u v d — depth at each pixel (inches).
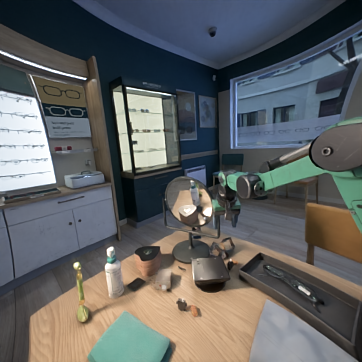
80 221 78.24
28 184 77.08
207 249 28.15
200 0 90.69
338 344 17.11
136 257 25.36
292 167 12.20
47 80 79.26
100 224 85.56
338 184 8.89
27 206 67.10
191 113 144.09
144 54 111.27
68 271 73.32
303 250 76.22
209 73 155.17
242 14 102.79
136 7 91.76
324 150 8.17
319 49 122.42
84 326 18.86
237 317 18.18
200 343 16.37
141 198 102.25
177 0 89.35
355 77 115.28
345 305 20.10
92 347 17.25
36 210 68.79
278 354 15.65
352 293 21.62
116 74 100.49
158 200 110.92
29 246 68.93
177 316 18.55
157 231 99.45
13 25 76.79
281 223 99.32
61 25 84.50
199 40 119.67
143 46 110.43
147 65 113.30
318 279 21.20
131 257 28.42
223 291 21.06
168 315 18.72
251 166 156.87
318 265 68.33
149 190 105.57
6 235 65.17
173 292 21.37
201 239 32.05
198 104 148.80
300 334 16.92
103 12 93.42
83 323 19.13
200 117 151.95
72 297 22.15
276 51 131.21
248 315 18.35
